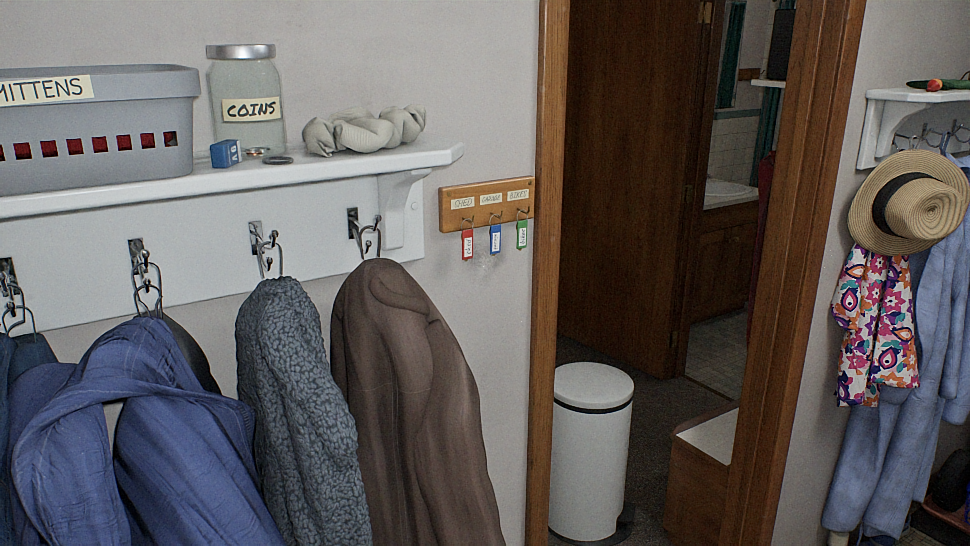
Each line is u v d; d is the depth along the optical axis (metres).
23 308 0.765
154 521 0.778
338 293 0.997
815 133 1.676
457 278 1.184
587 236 3.895
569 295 4.114
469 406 0.963
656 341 3.665
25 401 0.759
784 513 2.121
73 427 0.707
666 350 3.638
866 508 2.178
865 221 1.793
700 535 2.387
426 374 0.943
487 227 1.187
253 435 0.911
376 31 0.981
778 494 2.028
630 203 3.603
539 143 1.183
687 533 2.440
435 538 1.029
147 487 0.782
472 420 0.964
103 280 0.860
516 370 1.322
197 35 0.857
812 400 2.008
